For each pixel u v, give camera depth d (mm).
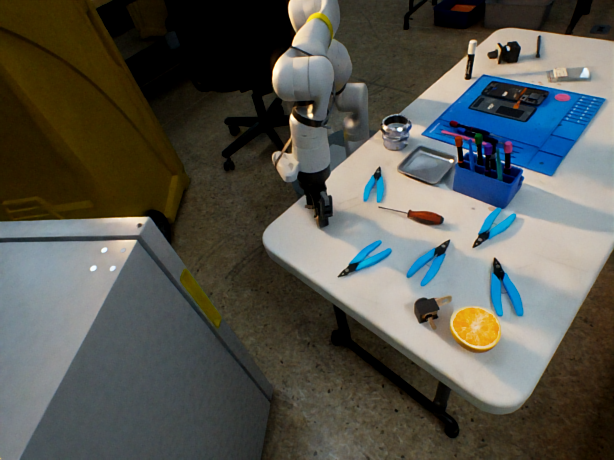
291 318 1418
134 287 576
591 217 743
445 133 984
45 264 585
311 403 1204
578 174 822
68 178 1393
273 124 2118
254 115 2444
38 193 1451
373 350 1282
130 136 1620
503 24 2584
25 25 1114
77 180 1374
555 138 905
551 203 783
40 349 481
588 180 806
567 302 640
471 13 2651
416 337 646
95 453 495
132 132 1639
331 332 1352
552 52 1162
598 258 683
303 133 680
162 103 2792
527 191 816
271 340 1373
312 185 781
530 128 945
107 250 581
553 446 1019
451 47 2574
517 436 1049
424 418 1119
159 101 2823
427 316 643
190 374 732
